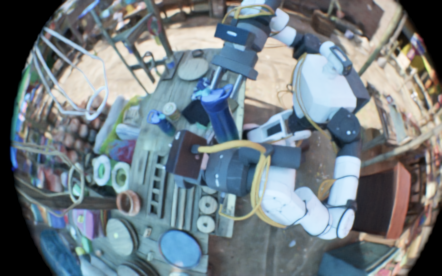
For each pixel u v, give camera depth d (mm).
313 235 255
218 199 672
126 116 1583
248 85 1850
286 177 211
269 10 190
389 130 713
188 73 888
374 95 863
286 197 187
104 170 913
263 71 1931
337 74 358
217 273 1157
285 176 211
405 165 1327
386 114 760
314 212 232
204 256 670
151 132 808
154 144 784
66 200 244
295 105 617
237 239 1294
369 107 1751
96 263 480
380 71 2201
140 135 805
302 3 2619
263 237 1289
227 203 679
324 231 238
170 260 640
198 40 2257
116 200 593
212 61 307
